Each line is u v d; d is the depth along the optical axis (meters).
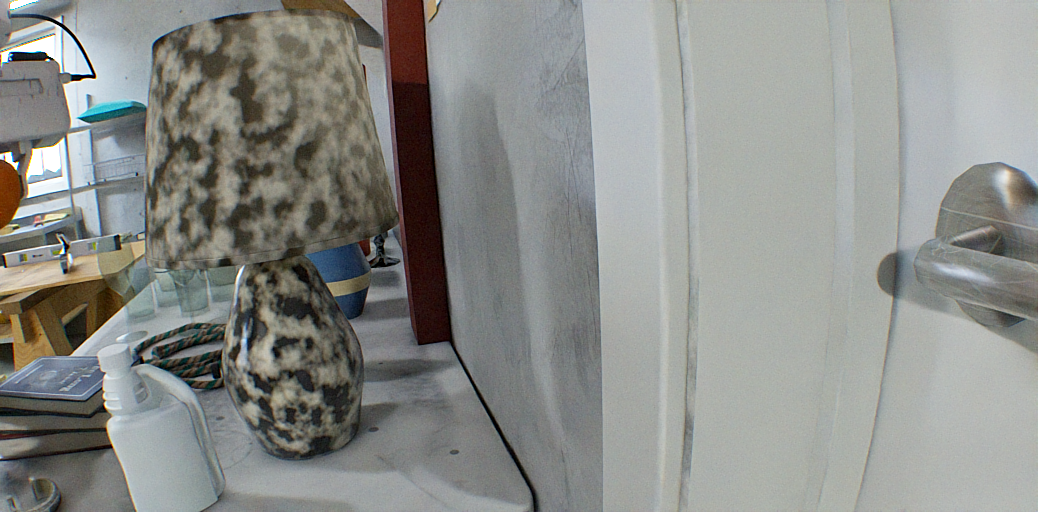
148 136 0.455
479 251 0.602
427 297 0.856
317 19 0.464
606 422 0.287
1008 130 0.160
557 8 0.311
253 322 0.525
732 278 0.217
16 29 2.809
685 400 0.231
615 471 0.282
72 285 1.594
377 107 2.043
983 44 0.162
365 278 1.000
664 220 0.212
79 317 3.369
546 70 0.343
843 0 0.195
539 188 0.388
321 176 0.467
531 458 0.506
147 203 0.462
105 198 3.288
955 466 0.197
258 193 0.439
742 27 0.198
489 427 0.617
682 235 0.214
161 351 0.851
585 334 0.341
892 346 0.237
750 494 0.246
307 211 0.459
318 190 0.465
